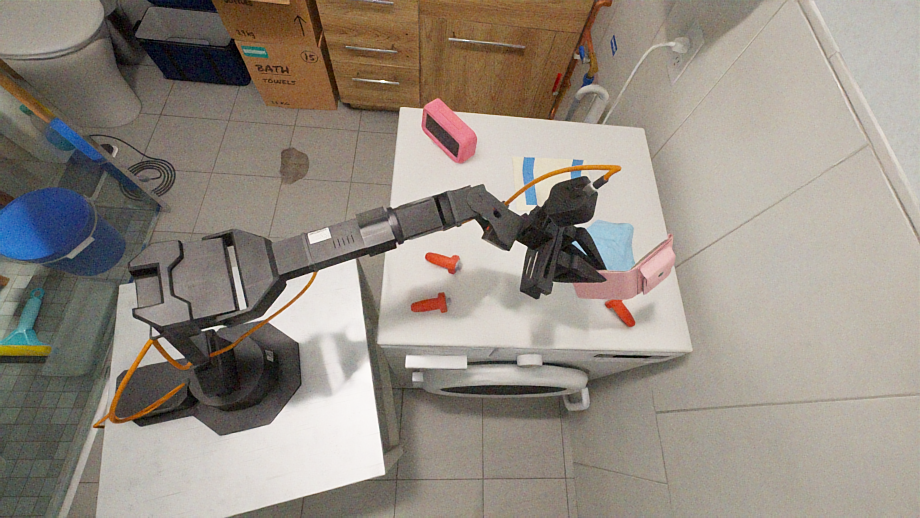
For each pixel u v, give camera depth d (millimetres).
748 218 681
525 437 1437
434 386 945
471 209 454
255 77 1732
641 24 1079
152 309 368
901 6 473
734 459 687
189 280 394
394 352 744
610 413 1153
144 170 1688
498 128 900
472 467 1379
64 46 1345
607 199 855
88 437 1282
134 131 1757
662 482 892
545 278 472
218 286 401
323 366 777
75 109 1629
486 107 1853
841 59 537
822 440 537
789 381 590
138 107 1784
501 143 883
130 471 674
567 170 413
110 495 658
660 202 948
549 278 469
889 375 463
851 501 497
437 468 1365
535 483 1382
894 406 457
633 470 1013
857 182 509
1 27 1332
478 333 705
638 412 1003
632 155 914
